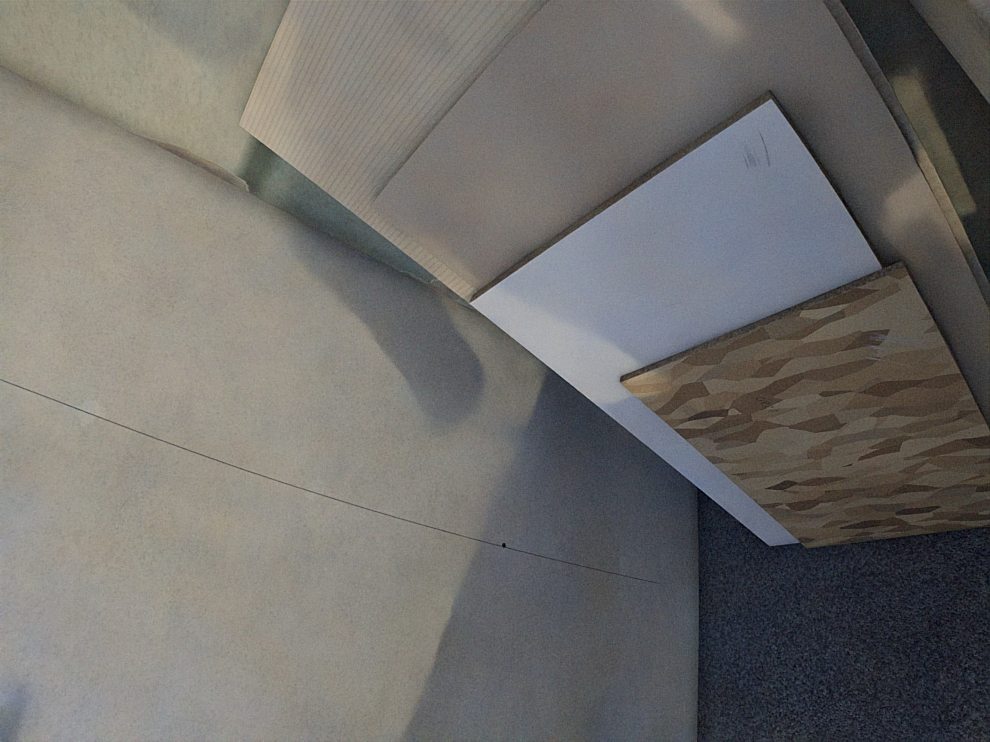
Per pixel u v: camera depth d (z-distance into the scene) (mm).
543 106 481
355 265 840
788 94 396
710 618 1052
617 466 1068
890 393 574
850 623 824
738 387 656
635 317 637
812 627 874
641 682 912
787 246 491
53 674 439
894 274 456
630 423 817
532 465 928
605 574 948
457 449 843
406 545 733
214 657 535
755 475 801
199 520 579
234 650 551
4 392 490
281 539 631
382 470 751
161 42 542
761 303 556
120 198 634
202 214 703
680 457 849
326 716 583
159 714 481
